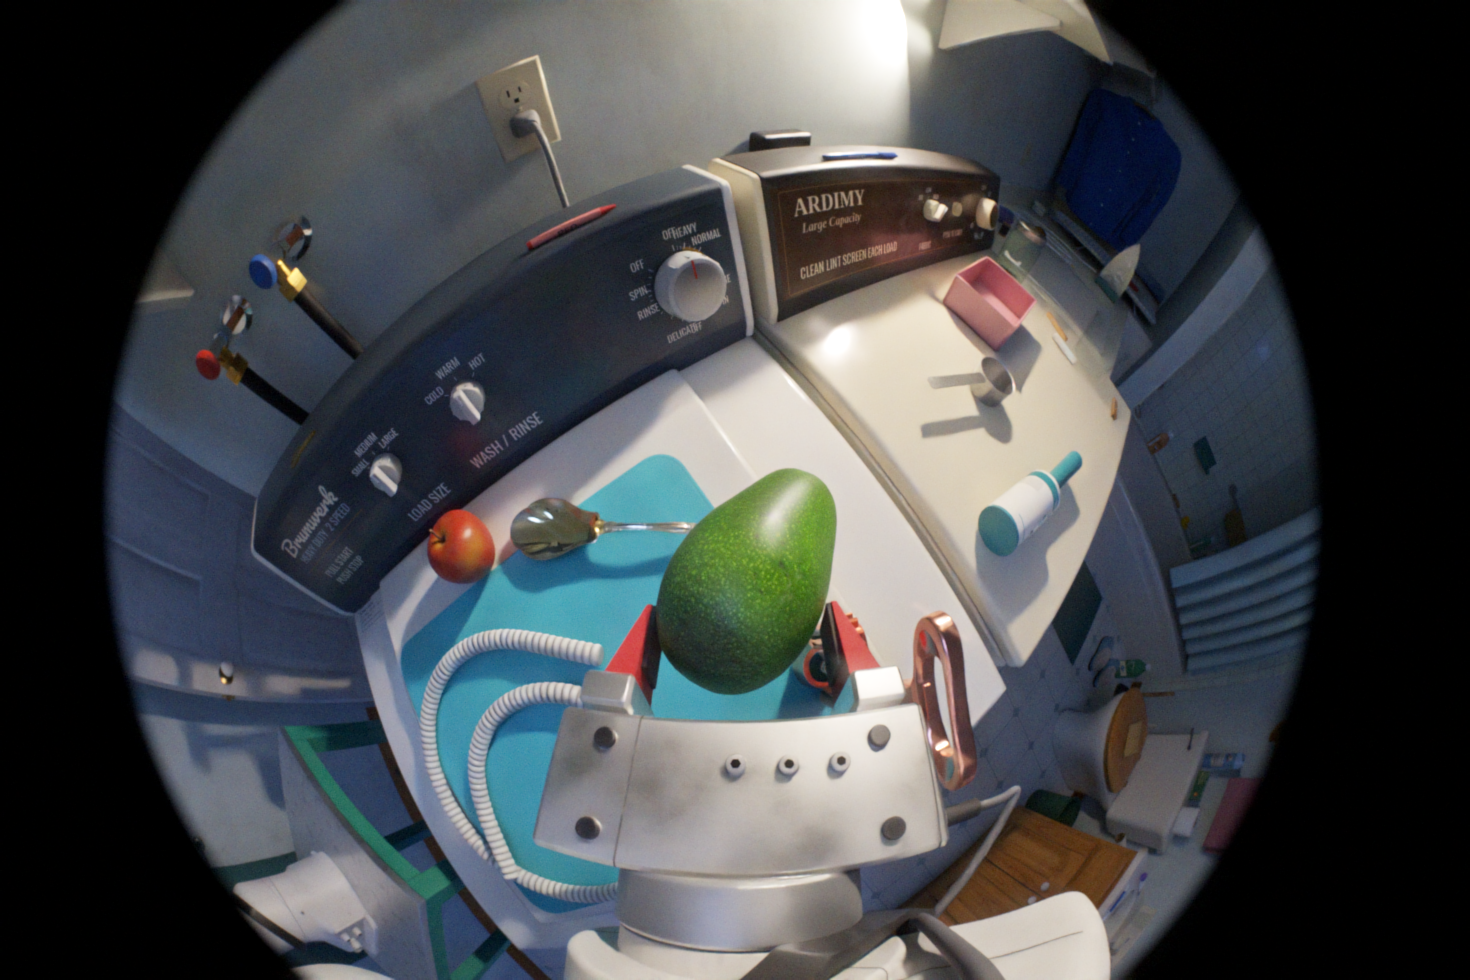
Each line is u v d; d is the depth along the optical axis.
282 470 0.177
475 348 0.238
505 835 0.203
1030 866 0.416
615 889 0.179
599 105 0.216
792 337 0.394
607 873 0.195
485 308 0.223
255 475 0.203
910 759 0.066
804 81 0.260
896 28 0.153
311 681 0.566
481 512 0.313
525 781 0.225
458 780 0.220
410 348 0.202
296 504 0.182
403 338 0.204
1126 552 0.863
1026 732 0.907
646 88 0.218
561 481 0.319
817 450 0.343
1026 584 0.284
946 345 0.390
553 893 0.171
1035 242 0.349
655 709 0.249
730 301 0.343
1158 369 0.464
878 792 0.061
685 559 0.119
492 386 0.269
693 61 0.201
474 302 0.214
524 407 0.302
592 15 0.105
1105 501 0.305
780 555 0.112
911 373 0.373
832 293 0.405
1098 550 1.044
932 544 0.337
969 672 0.262
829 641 0.122
